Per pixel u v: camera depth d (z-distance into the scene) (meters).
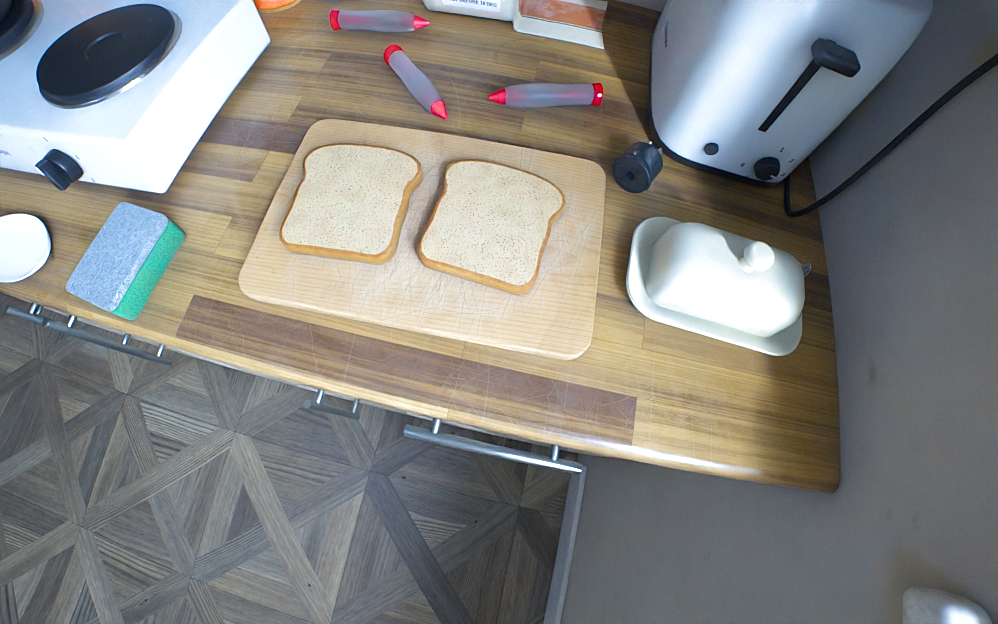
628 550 0.636
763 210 0.354
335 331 0.289
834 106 0.253
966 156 0.209
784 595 0.293
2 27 0.289
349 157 0.313
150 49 0.282
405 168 0.312
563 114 0.376
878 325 0.270
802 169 0.379
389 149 0.318
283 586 0.959
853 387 0.284
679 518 0.507
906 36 0.196
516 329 0.286
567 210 0.323
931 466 0.202
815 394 0.295
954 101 0.219
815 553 0.276
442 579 0.998
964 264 0.204
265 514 1.019
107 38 0.291
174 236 0.294
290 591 0.957
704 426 0.282
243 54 0.350
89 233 0.305
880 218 0.281
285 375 0.280
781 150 0.304
